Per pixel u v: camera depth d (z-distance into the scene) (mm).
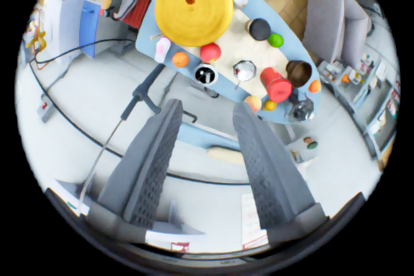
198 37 300
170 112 76
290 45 368
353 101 572
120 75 630
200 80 424
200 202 389
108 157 317
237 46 393
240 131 81
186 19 270
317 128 1178
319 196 566
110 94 508
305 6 834
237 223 343
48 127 142
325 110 1157
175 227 203
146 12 321
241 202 461
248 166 57
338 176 506
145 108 602
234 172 614
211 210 373
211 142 459
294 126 1581
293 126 1599
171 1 238
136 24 355
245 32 359
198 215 330
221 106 1043
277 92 360
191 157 556
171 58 432
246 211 418
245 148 67
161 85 801
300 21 971
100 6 280
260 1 288
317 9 534
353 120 637
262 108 580
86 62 490
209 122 820
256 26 255
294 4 861
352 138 574
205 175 516
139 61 827
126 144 410
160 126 61
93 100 416
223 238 249
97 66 541
